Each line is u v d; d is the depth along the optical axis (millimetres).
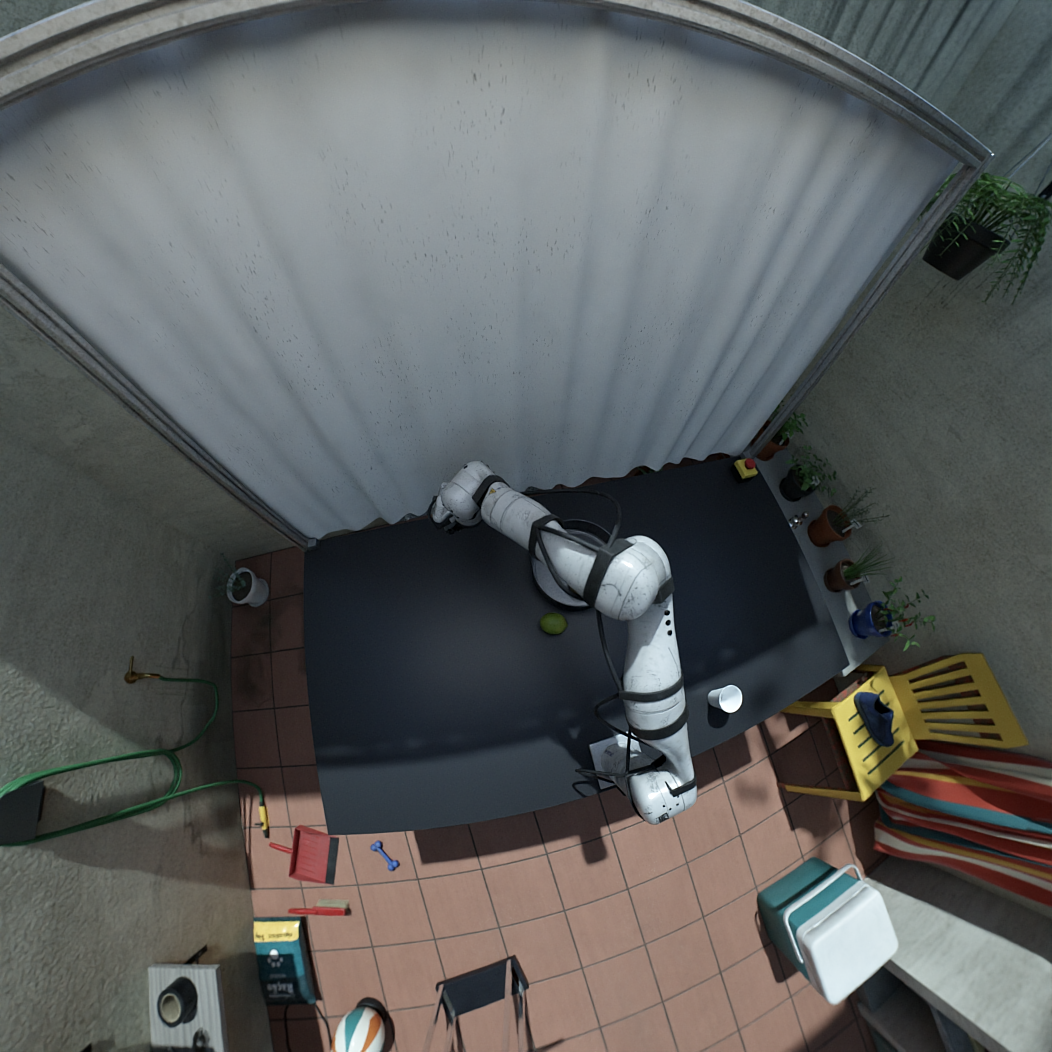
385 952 790
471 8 163
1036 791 425
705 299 555
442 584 920
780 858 964
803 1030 561
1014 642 574
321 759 668
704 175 344
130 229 214
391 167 276
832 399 1200
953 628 774
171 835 684
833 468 1285
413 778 669
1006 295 473
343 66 177
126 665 792
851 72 187
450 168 300
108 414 662
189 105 160
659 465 1085
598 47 199
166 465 924
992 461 614
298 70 171
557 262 452
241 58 145
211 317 348
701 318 600
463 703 770
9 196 134
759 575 936
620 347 636
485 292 475
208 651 1245
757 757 1224
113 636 775
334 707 740
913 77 363
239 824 979
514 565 952
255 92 170
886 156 284
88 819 480
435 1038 619
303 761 1189
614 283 499
